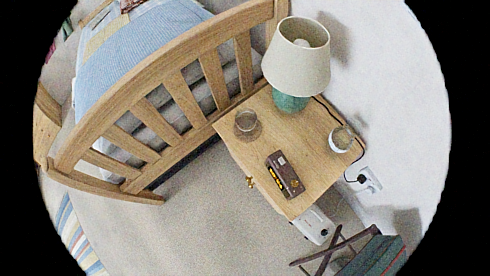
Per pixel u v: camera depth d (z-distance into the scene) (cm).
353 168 86.5
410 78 32.2
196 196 122.7
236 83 84.0
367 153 69.7
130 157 71.3
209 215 117.6
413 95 34.0
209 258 106.7
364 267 43.4
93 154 49.1
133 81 42.6
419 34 19.2
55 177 35.5
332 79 64.4
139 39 53.3
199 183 125.7
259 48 94.2
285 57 42.7
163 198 122.2
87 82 50.3
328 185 61.8
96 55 54.8
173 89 56.3
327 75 47.3
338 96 67.3
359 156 76.4
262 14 52.4
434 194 32.1
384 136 54.9
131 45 52.8
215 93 72.5
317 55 39.7
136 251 108.7
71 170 43.1
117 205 122.5
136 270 101.9
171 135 74.0
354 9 35.3
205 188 124.2
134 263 104.4
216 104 79.8
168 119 73.9
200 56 52.2
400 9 20.2
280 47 42.2
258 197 119.6
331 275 83.6
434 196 31.9
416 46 23.6
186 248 109.9
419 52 23.7
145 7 102.2
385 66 39.1
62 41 108.5
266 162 62.9
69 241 103.4
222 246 109.6
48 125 130.3
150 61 42.2
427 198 37.8
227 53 71.9
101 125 43.9
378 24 31.8
